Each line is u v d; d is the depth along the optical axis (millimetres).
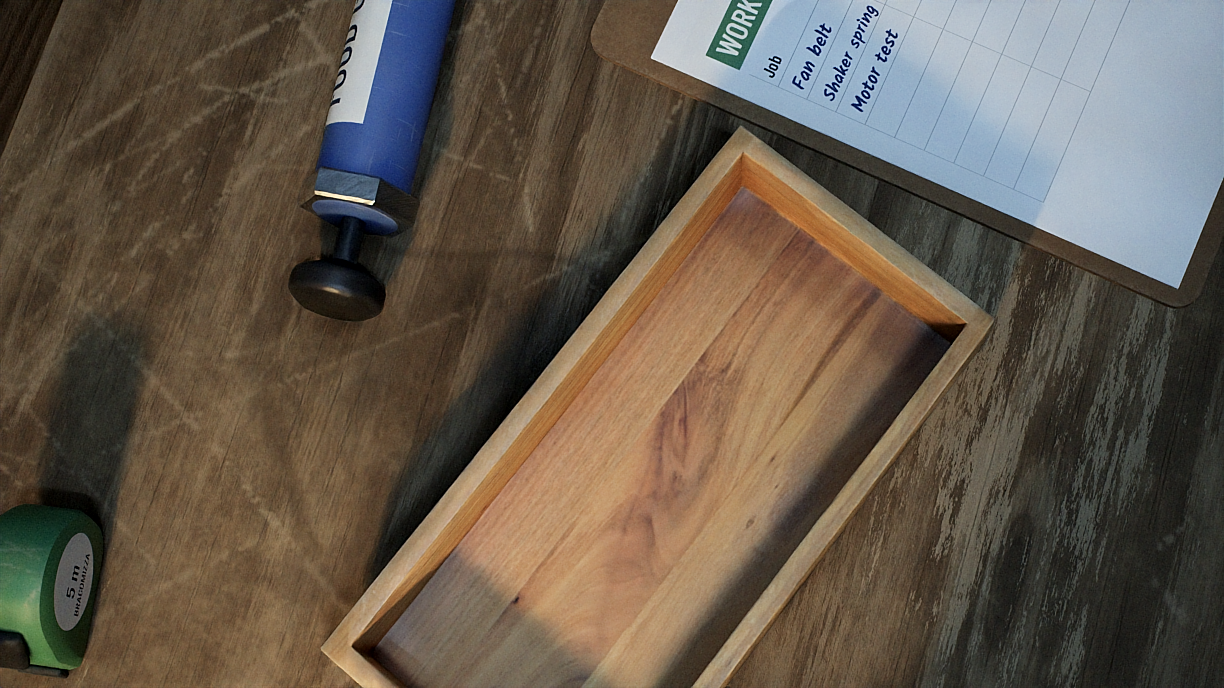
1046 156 875
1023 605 830
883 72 889
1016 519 839
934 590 834
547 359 870
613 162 891
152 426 873
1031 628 827
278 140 904
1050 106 880
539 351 871
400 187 855
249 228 894
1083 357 855
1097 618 827
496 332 874
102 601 855
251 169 901
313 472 863
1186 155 871
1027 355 857
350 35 870
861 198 879
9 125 908
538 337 872
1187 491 838
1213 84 878
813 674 828
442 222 889
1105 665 822
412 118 861
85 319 888
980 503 842
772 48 895
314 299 840
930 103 884
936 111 883
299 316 882
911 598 833
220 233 894
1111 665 821
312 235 891
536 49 907
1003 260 868
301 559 854
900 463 848
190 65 916
